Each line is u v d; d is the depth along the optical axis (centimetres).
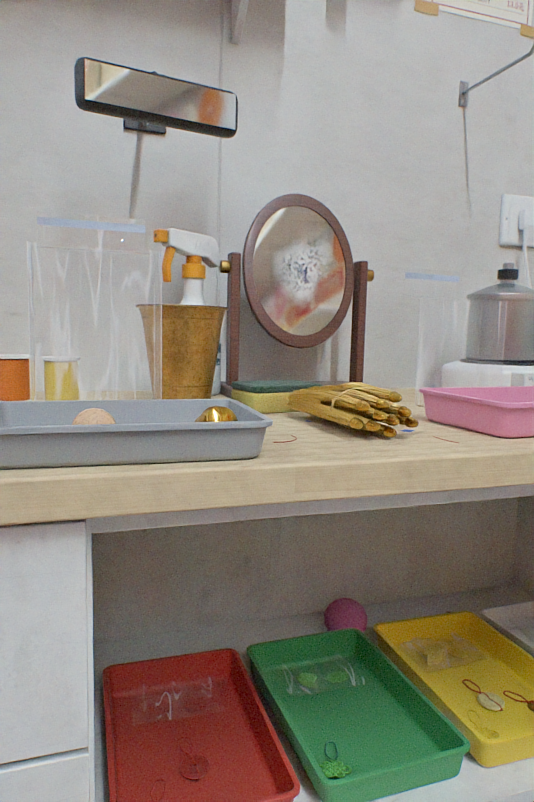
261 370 93.1
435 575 107.8
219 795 60.1
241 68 86.4
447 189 99.9
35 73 77.9
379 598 104.4
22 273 80.3
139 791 60.3
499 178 103.0
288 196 83.3
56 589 39.1
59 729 40.3
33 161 79.1
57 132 79.6
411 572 106.0
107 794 60.1
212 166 86.8
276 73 88.2
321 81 90.6
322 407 57.3
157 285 86.3
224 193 87.8
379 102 94.1
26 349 81.6
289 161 90.5
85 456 39.2
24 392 68.9
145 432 39.9
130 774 62.6
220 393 85.9
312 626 95.2
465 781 63.1
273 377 93.9
